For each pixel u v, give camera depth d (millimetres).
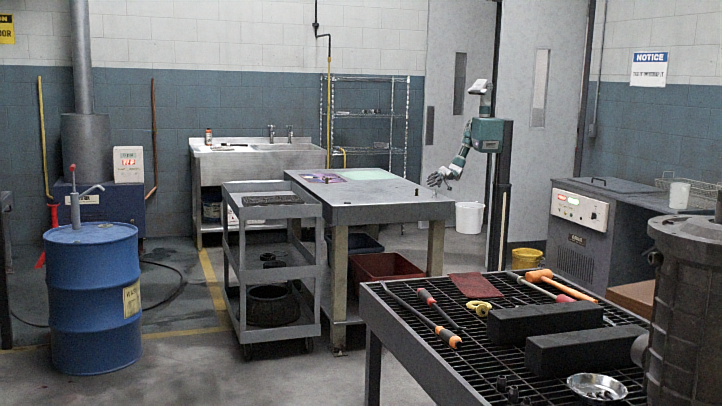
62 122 5433
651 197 4273
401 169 6940
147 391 3268
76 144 5417
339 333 3738
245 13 6104
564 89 5365
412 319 2226
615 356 1875
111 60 5805
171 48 5950
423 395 3304
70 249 3276
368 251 4474
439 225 3816
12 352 3664
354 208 3566
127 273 3454
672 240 1304
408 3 6608
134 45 5843
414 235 6562
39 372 3437
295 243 4230
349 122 6647
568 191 4734
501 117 5245
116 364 3471
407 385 3406
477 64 6678
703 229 1321
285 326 3822
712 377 1308
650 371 1440
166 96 6017
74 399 3170
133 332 3546
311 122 6516
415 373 2048
